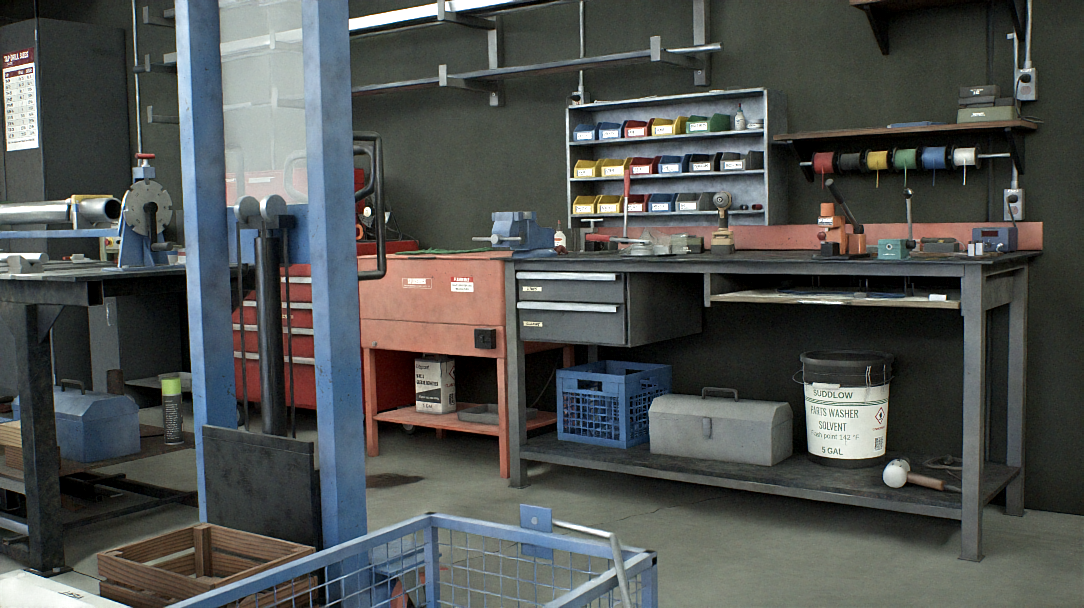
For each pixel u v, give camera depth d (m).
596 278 3.873
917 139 3.841
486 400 5.127
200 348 2.829
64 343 6.360
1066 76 3.532
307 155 2.527
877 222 3.952
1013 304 3.597
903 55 3.846
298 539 2.622
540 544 2.227
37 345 3.200
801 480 3.536
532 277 4.042
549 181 4.810
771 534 3.520
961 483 3.437
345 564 2.590
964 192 3.759
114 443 3.553
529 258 4.033
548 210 4.826
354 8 5.440
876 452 3.692
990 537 3.414
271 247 2.691
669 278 4.082
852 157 3.830
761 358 4.270
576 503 3.962
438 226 5.220
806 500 3.921
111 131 6.568
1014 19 3.525
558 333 4.031
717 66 4.282
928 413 3.895
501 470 4.373
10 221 3.744
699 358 4.435
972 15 3.694
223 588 1.934
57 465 3.262
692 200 4.332
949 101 3.764
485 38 4.960
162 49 6.413
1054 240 3.596
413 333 4.590
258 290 2.698
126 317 6.101
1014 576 3.044
